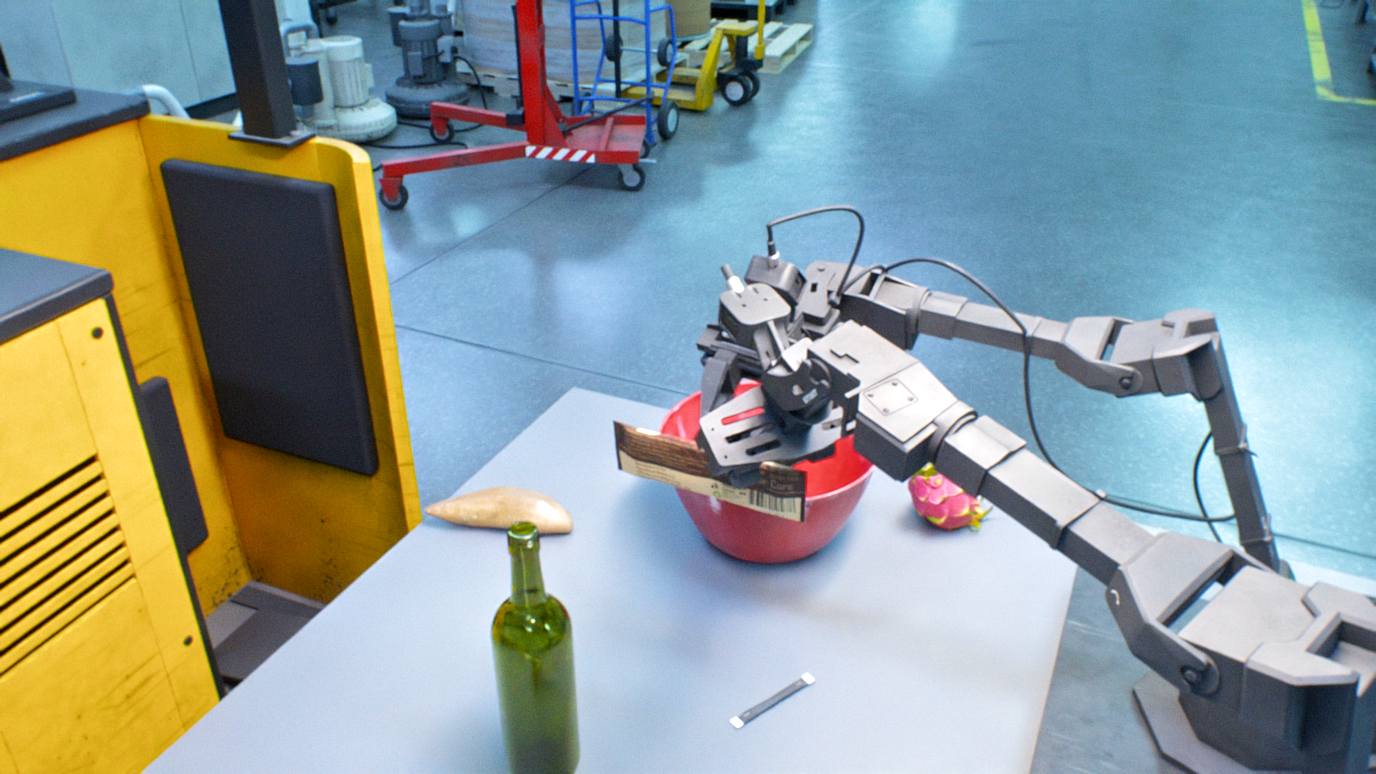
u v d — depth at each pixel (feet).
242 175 5.629
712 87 20.535
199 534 6.752
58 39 17.167
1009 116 20.319
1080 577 4.207
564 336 12.354
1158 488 9.731
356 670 3.977
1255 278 13.792
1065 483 2.221
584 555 4.564
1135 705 3.628
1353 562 8.817
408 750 3.652
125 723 4.283
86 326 3.770
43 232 5.495
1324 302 13.166
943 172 17.455
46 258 3.895
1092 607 4.055
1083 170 17.550
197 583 6.976
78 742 4.083
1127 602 1.996
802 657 4.038
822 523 4.233
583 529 4.722
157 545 4.263
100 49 17.762
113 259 5.916
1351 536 9.118
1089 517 2.146
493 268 14.052
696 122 19.950
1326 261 14.276
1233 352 12.023
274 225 5.677
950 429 2.291
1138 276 13.843
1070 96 21.588
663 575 4.451
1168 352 2.986
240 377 6.339
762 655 4.047
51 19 17.032
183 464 6.519
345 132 18.365
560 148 16.266
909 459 2.281
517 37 16.221
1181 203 16.203
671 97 20.553
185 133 5.786
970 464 2.238
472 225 15.391
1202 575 2.032
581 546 4.618
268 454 6.746
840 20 28.237
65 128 5.426
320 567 7.066
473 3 20.938
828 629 4.170
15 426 3.588
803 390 2.629
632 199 16.335
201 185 5.753
